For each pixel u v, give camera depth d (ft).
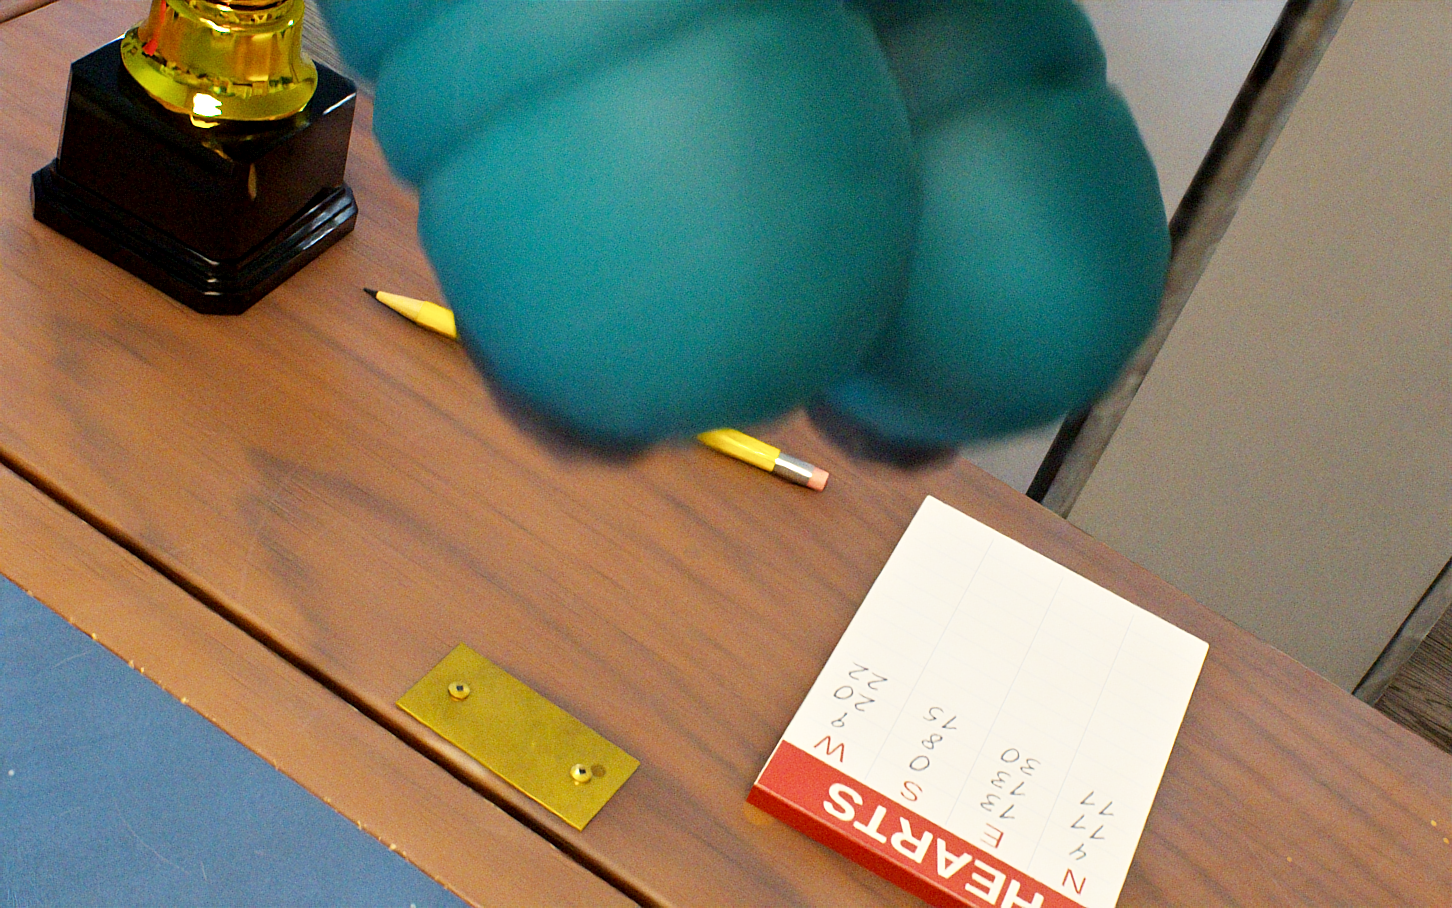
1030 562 2.130
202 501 1.875
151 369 1.982
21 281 2.018
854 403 0.236
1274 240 3.614
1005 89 0.222
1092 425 3.779
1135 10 3.614
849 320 0.183
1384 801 2.059
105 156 2.036
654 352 0.179
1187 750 2.027
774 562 2.047
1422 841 2.032
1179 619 2.172
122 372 1.967
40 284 2.023
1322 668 4.745
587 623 1.908
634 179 0.173
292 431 1.977
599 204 0.173
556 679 1.845
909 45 0.221
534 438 0.201
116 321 2.017
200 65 1.977
